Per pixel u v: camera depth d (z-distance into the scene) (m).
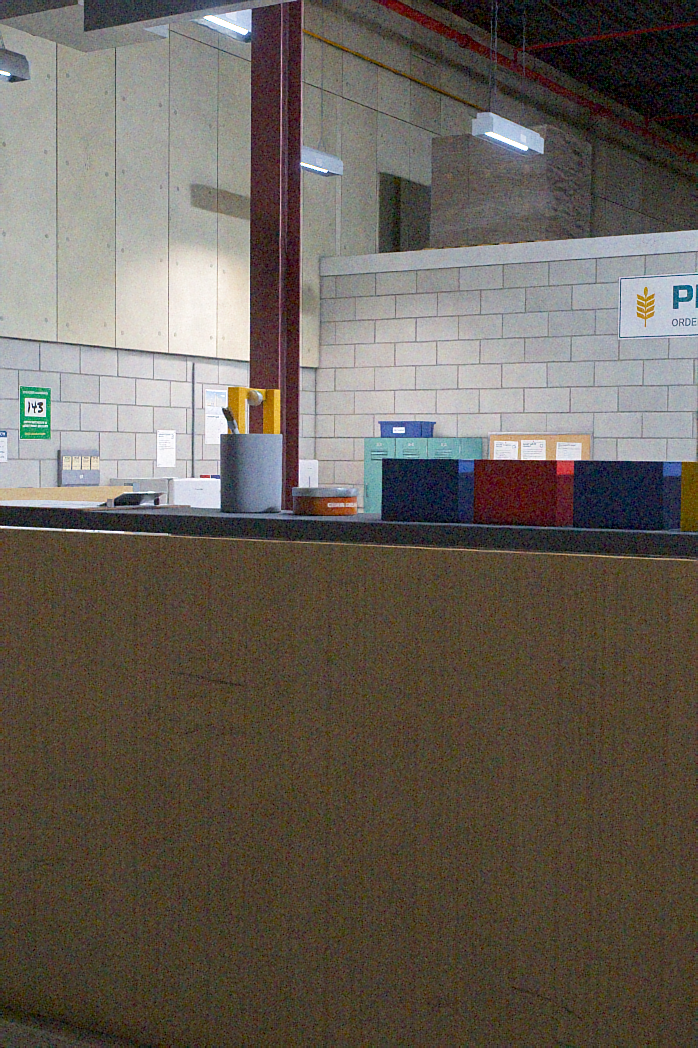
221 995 1.898
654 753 1.579
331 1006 1.810
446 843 1.717
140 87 11.068
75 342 10.575
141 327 11.174
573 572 1.620
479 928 1.698
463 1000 1.713
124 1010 1.985
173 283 11.473
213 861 1.897
